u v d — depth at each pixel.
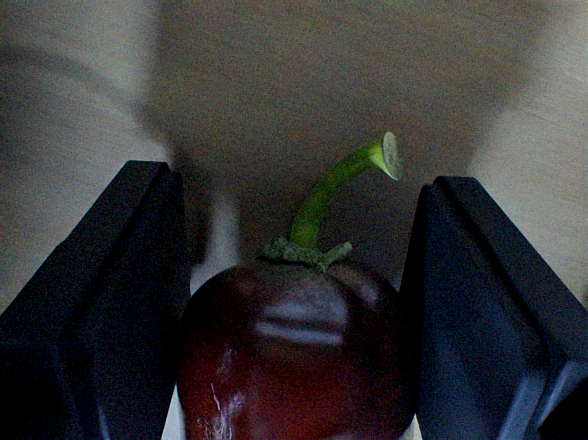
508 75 0.083
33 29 0.074
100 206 0.055
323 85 0.080
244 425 0.058
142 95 0.078
